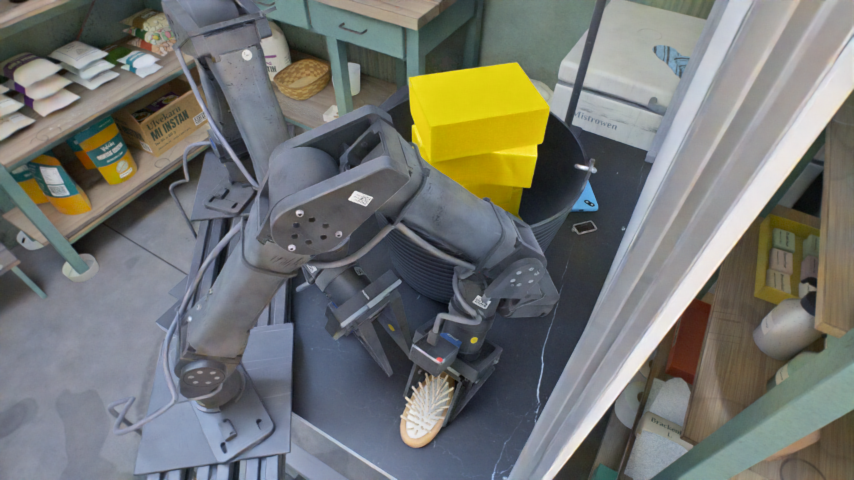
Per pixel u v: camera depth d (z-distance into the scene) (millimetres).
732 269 893
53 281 1857
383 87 2462
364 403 677
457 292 585
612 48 1400
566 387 245
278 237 387
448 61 2275
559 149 761
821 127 110
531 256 520
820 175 1395
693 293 162
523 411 672
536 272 529
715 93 117
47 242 1736
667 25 1505
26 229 1768
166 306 1791
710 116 121
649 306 176
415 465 623
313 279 650
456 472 618
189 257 1945
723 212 136
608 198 956
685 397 1020
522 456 340
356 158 431
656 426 972
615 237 888
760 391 736
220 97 677
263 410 611
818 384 449
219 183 887
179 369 524
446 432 652
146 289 1840
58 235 1720
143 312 1772
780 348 746
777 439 528
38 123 1605
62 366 1626
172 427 605
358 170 366
